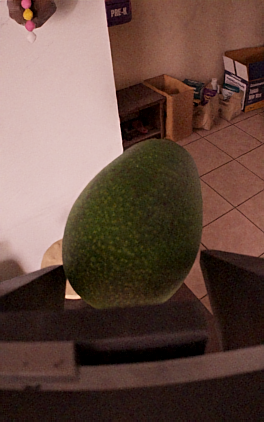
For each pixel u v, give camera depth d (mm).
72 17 255
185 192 141
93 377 51
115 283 128
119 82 1923
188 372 51
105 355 57
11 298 89
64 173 372
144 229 126
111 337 53
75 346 53
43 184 365
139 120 2123
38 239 417
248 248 1443
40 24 204
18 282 106
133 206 128
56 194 386
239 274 94
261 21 2184
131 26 1693
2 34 231
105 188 135
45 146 333
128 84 1969
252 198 1661
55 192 383
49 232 420
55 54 272
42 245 428
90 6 256
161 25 1788
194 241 140
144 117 2109
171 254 130
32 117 302
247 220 1560
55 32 256
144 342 54
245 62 2291
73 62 287
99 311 57
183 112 1931
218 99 2076
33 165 340
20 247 407
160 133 2026
